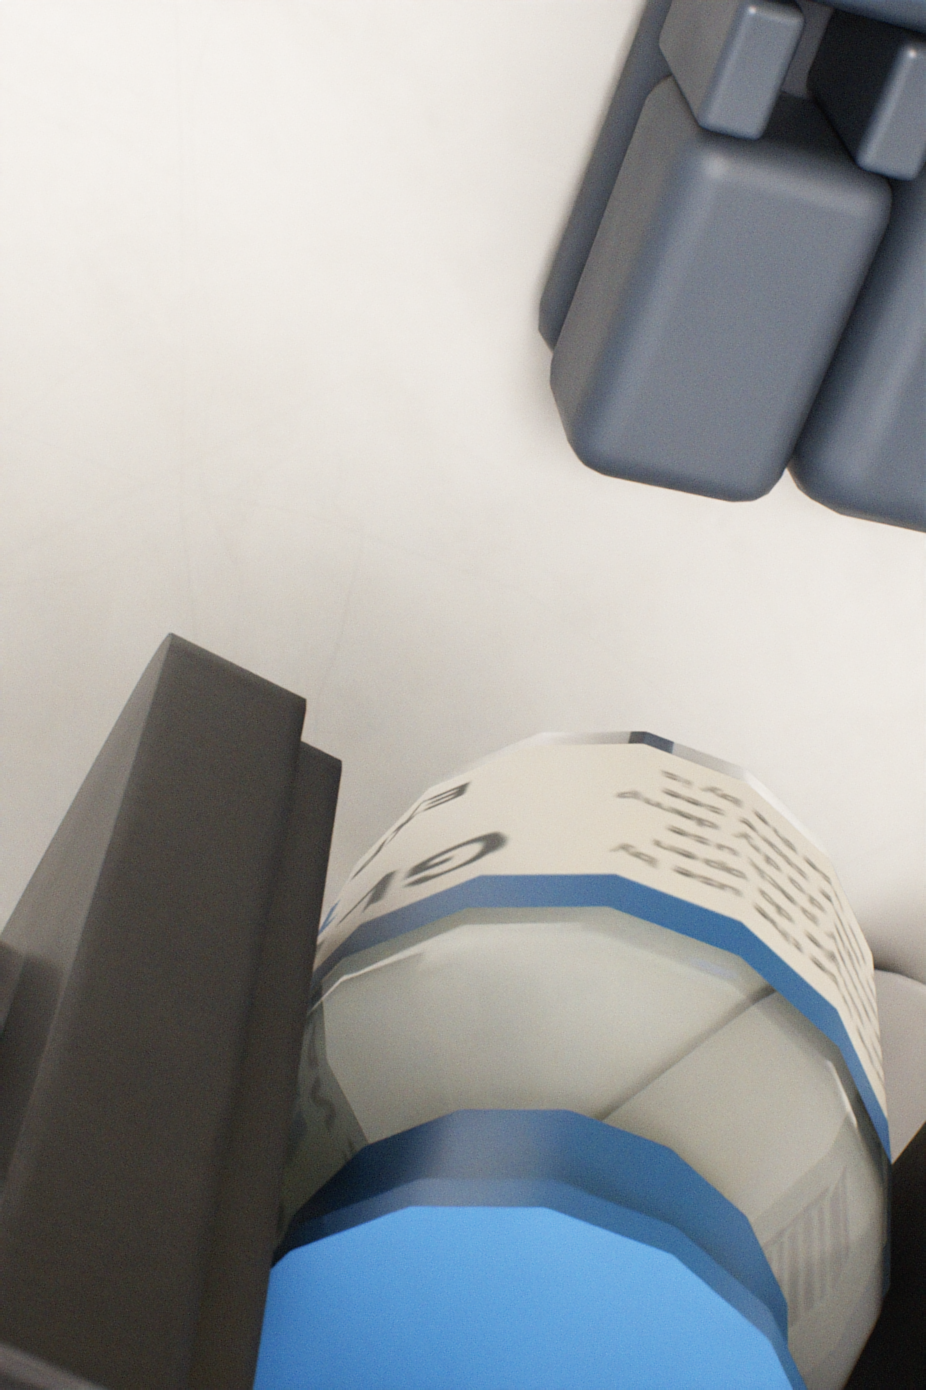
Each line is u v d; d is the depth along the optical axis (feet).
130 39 0.563
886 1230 0.291
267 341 0.611
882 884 0.732
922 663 0.689
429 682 0.673
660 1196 0.235
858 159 0.524
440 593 0.658
